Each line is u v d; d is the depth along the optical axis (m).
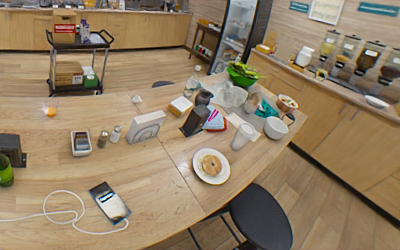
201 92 0.747
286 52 1.067
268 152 0.317
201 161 0.418
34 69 2.834
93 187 0.407
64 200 0.368
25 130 0.656
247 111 0.573
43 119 0.728
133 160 0.505
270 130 0.377
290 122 0.386
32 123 0.699
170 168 0.436
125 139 0.610
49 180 0.440
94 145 0.591
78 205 0.350
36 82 2.489
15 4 3.221
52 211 0.330
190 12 3.564
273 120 0.417
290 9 1.213
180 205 0.285
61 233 0.260
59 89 2.060
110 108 0.805
